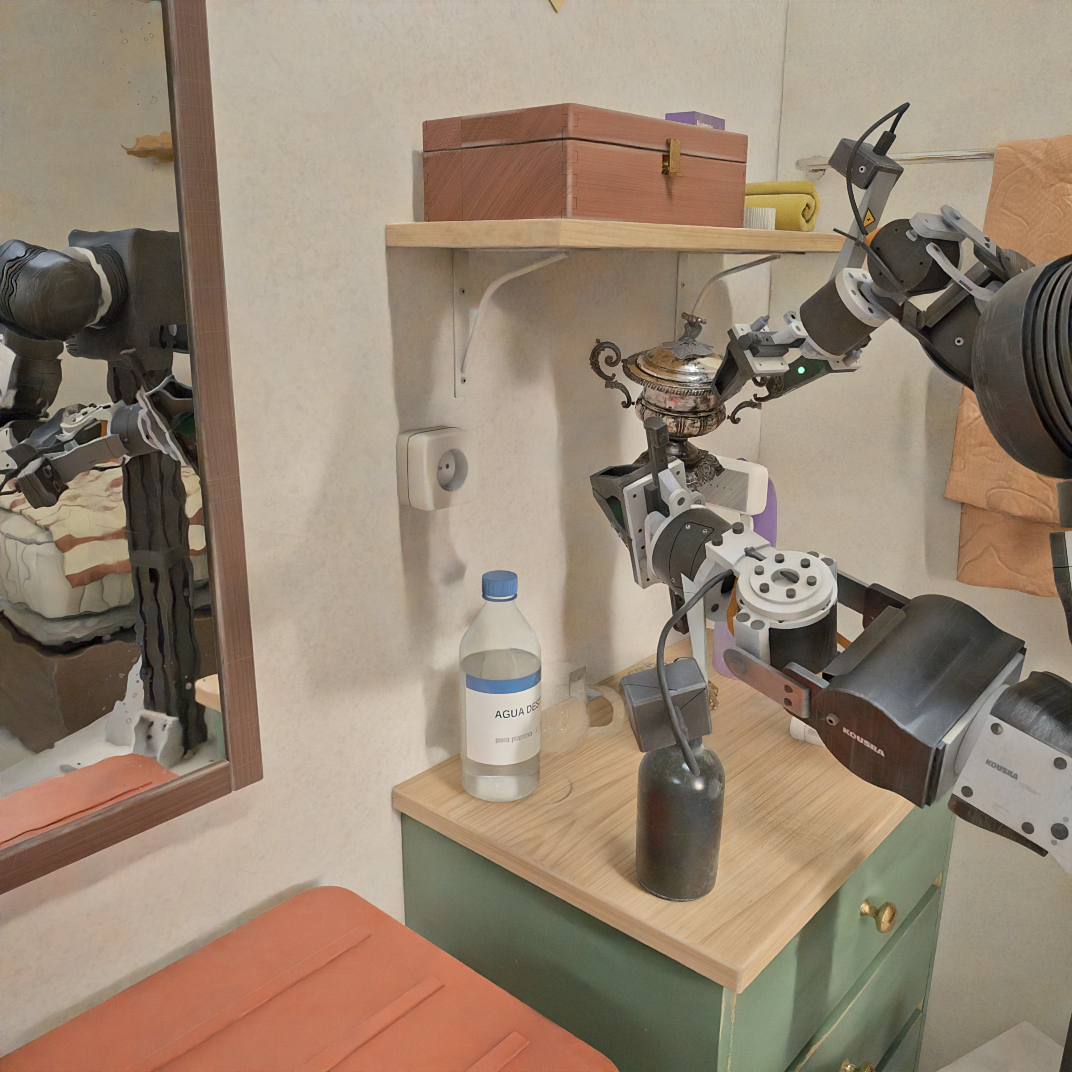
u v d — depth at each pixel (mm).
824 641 548
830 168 1278
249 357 771
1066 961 1280
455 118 809
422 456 882
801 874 843
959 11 1138
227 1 702
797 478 1400
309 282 801
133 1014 737
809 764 1027
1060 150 1035
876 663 501
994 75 1128
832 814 935
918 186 1210
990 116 1140
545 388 1049
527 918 899
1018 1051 939
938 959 1403
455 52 871
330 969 787
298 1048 707
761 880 835
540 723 960
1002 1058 930
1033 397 434
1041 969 1305
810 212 1078
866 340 894
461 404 958
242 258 751
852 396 1322
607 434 1148
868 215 783
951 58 1155
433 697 1005
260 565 815
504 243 761
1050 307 428
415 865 1000
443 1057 701
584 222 741
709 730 540
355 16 786
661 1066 823
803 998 904
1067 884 1260
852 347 826
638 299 1146
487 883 928
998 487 1139
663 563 618
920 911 1168
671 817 782
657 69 1093
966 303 763
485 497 1009
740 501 1121
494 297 965
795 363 917
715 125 1049
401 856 1013
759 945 755
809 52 1265
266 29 730
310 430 829
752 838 895
